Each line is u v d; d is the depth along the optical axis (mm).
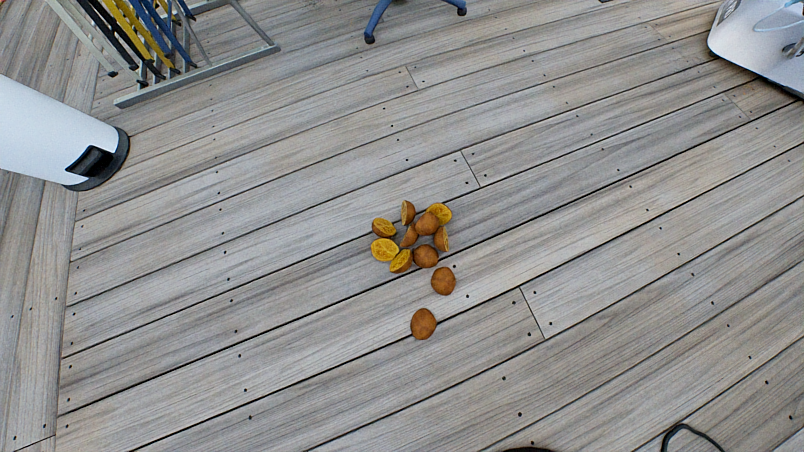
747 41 643
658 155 618
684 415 428
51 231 590
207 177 630
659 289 507
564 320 493
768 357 454
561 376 459
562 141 637
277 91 725
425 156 630
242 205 599
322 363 478
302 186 611
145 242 572
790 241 532
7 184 645
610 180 597
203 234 576
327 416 447
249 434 437
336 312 510
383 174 616
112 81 775
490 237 577
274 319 508
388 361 478
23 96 488
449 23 809
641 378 452
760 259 521
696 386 443
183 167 643
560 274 524
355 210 586
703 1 841
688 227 551
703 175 596
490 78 717
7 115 462
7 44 883
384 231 510
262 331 500
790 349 457
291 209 591
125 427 441
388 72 735
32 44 873
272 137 666
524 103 682
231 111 705
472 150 633
